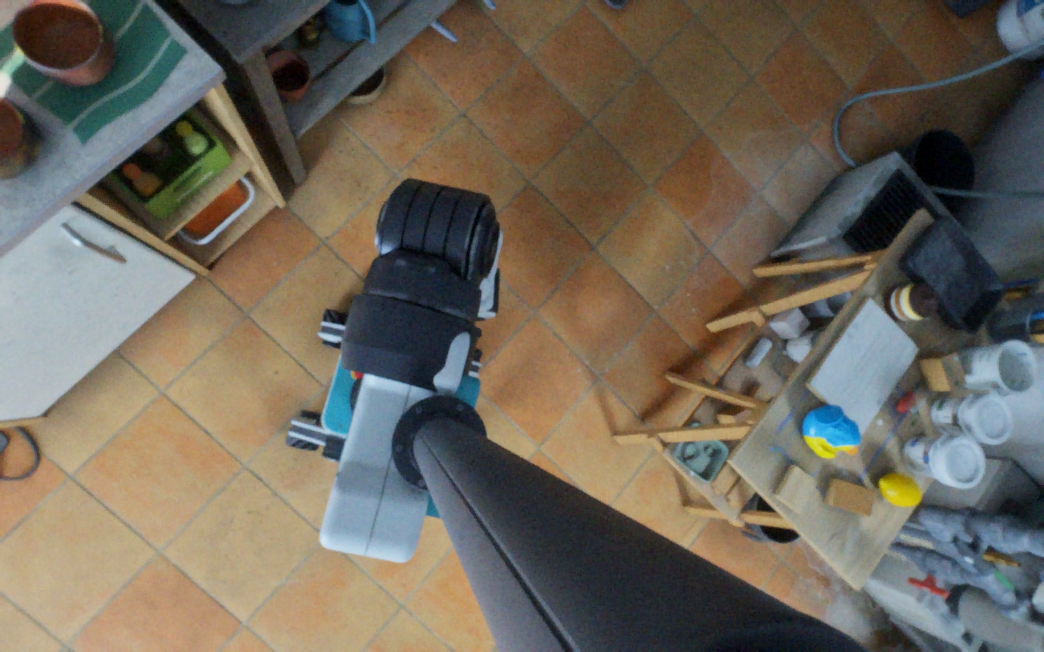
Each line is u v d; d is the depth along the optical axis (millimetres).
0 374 1279
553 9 2163
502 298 2025
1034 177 2104
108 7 984
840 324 1444
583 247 2110
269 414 1822
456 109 2045
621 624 98
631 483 2075
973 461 1355
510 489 203
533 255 2064
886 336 1453
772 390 1895
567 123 2137
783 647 85
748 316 1995
